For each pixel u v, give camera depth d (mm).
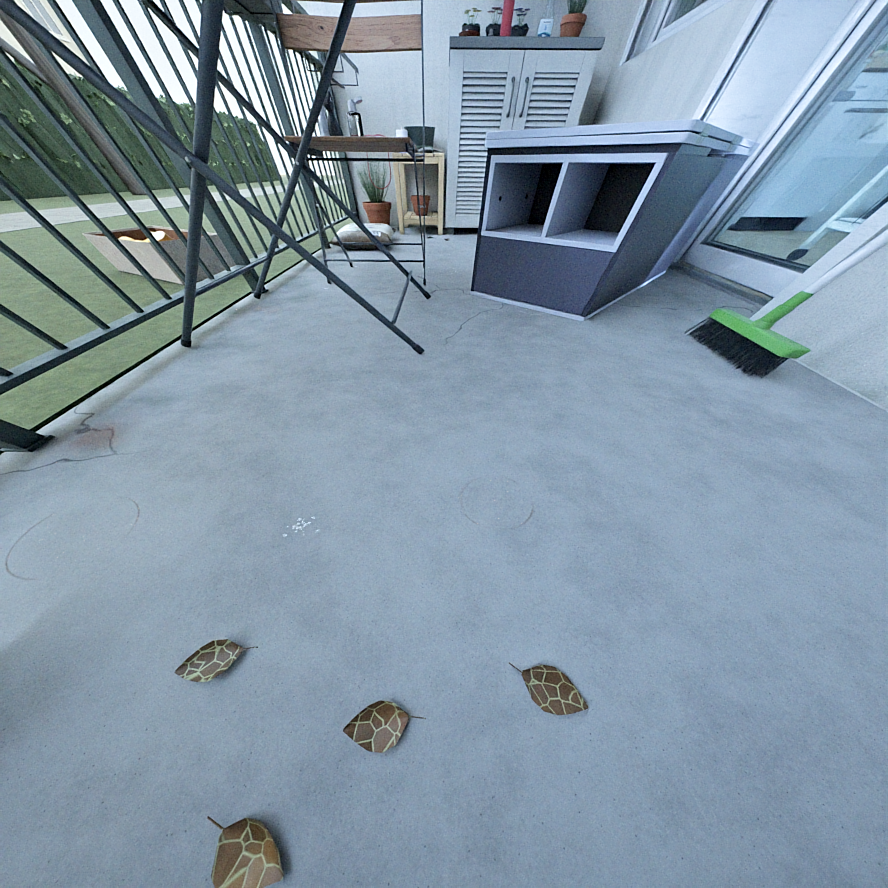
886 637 291
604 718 246
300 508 395
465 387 617
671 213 778
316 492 415
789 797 216
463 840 201
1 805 210
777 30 817
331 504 400
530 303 953
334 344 762
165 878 189
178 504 399
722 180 922
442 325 860
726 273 1124
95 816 207
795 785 220
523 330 838
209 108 364
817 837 203
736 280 1085
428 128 1664
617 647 283
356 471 444
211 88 349
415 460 462
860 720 246
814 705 253
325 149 909
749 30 821
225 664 267
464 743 235
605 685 262
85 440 490
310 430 513
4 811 208
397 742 235
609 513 393
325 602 310
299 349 740
